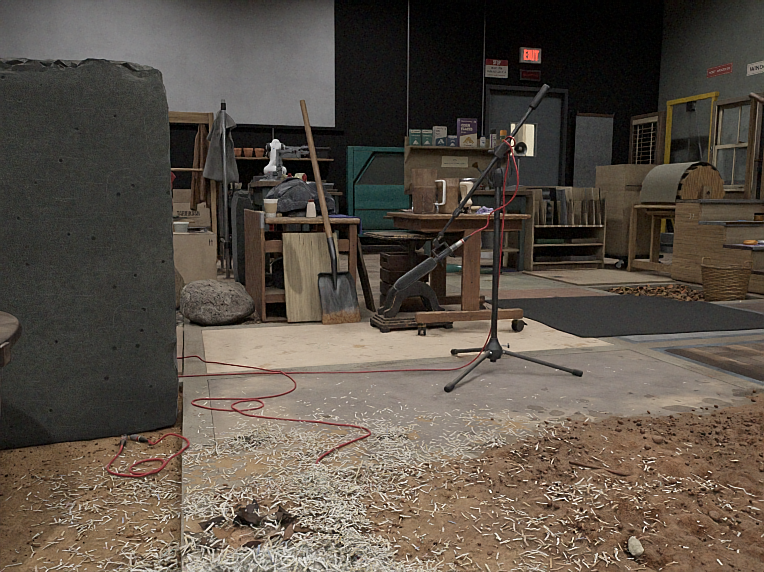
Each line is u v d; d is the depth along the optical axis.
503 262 7.439
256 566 1.157
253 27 7.984
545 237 6.956
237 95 8.030
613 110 9.599
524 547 1.287
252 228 4.215
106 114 1.916
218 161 6.006
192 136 7.968
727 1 8.499
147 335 2.033
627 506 1.467
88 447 1.952
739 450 1.774
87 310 1.963
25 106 1.840
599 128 9.388
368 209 8.227
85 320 1.964
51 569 1.309
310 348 3.091
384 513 1.458
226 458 1.772
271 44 8.070
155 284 2.023
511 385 2.487
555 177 9.564
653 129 9.837
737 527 1.395
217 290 3.662
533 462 1.749
